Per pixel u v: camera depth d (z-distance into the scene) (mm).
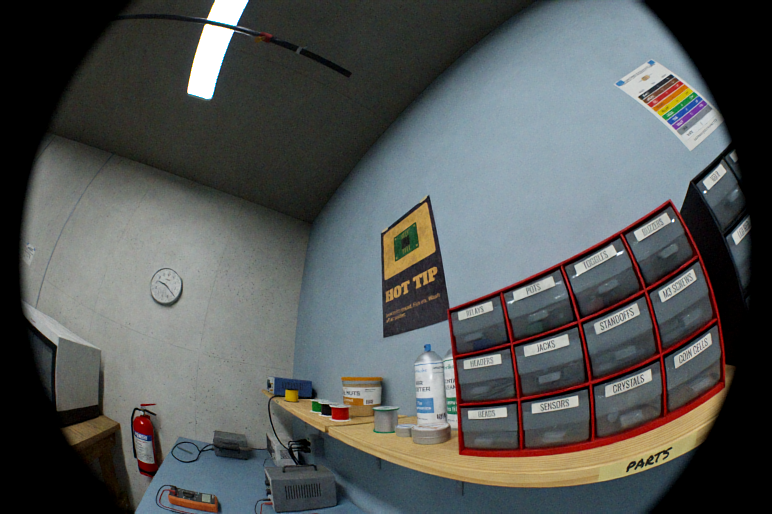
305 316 1461
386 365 671
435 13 620
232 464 631
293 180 1605
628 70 171
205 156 1243
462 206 610
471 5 544
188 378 917
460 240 584
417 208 780
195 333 1079
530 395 173
